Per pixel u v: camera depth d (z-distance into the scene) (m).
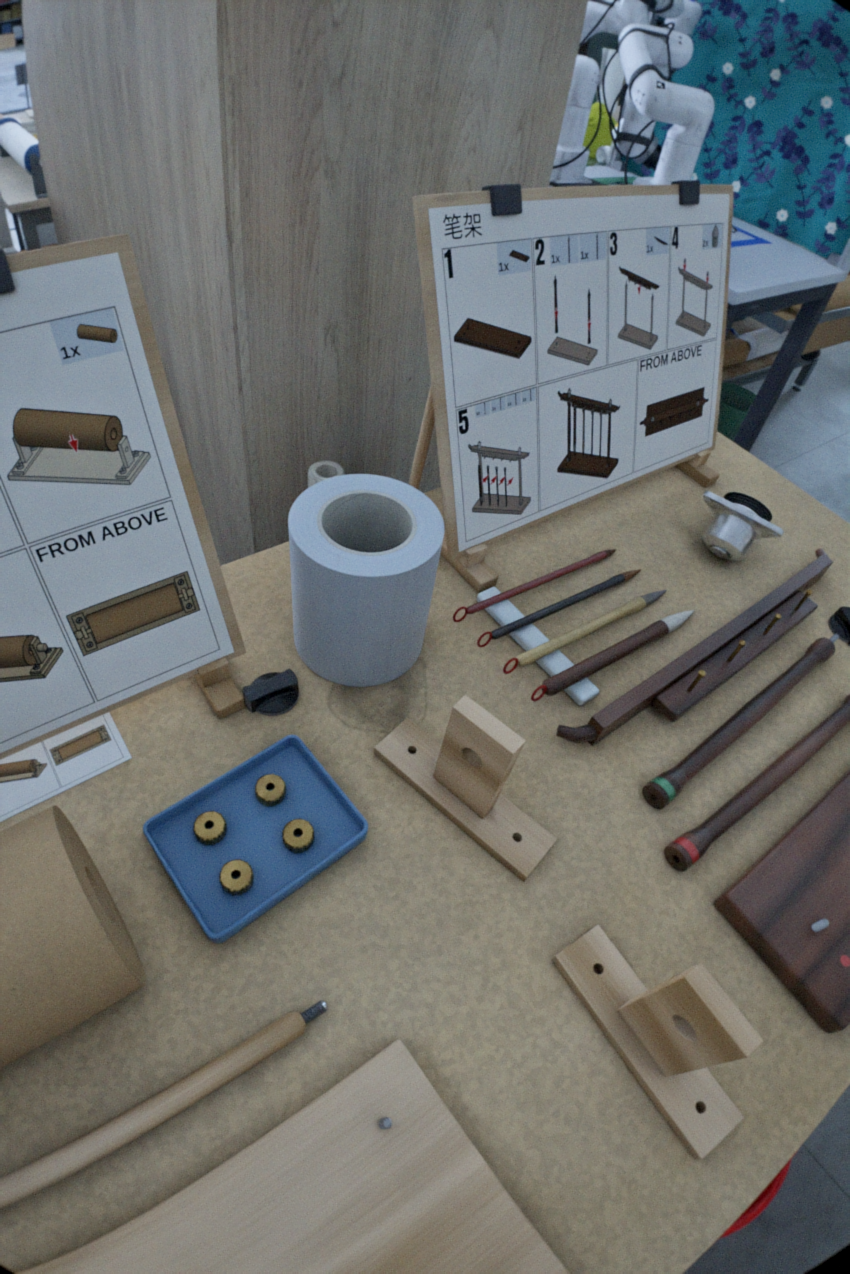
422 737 0.521
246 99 0.651
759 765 0.550
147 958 0.403
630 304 0.640
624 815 0.507
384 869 0.460
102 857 0.442
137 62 0.766
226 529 1.247
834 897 0.453
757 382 2.983
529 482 0.653
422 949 0.427
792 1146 0.360
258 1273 0.288
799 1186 0.980
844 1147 1.024
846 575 0.735
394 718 0.543
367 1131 0.340
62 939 0.309
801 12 1.305
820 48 1.330
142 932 0.413
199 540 0.474
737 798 0.506
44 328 0.366
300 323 0.895
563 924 0.447
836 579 0.728
